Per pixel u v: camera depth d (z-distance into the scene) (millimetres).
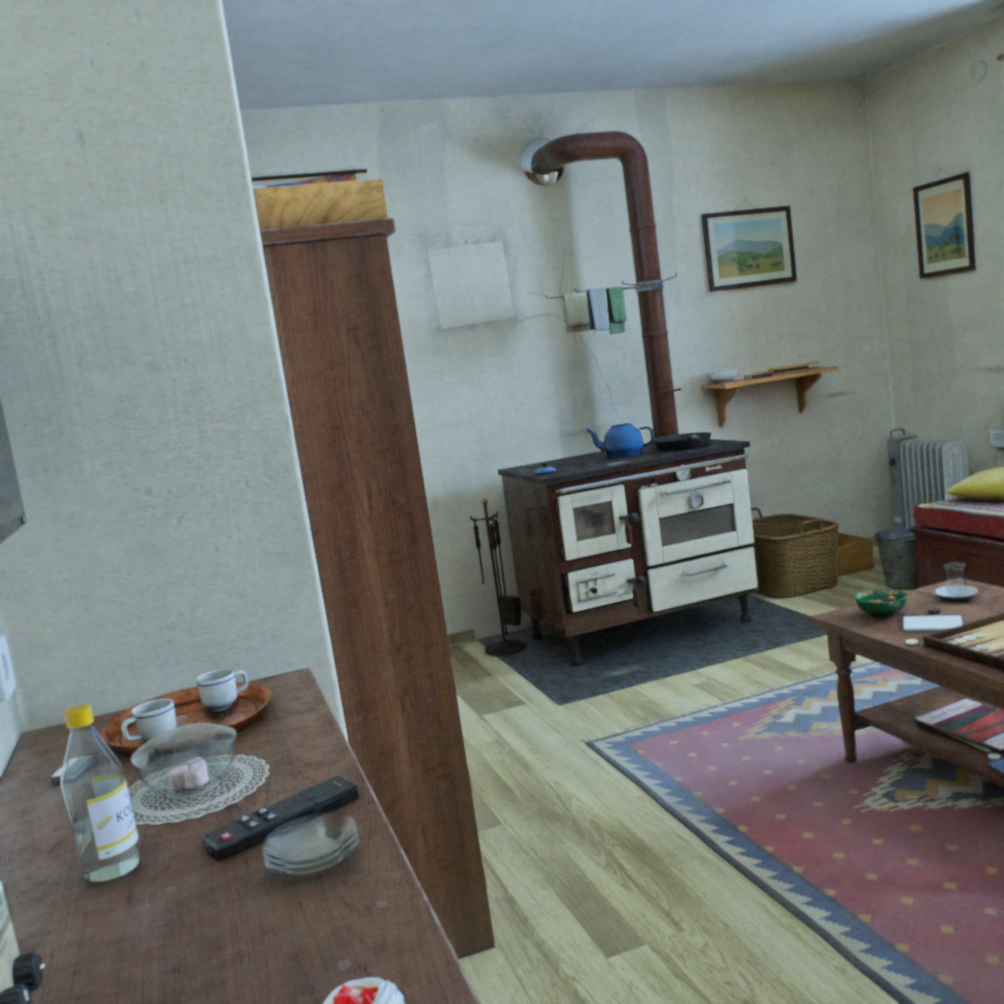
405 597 1998
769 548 4474
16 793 1318
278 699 1565
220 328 1639
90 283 1565
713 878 2298
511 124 4345
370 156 4156
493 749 3240
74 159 1539
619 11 3409
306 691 1586
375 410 1938
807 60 4420
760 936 2054
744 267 4794
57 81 1520
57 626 1600
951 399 4776
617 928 2154
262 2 2886
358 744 1996
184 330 1621
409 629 2007
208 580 1674
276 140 4022
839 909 2099
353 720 1988
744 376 4682
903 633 2505
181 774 1240
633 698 3523
